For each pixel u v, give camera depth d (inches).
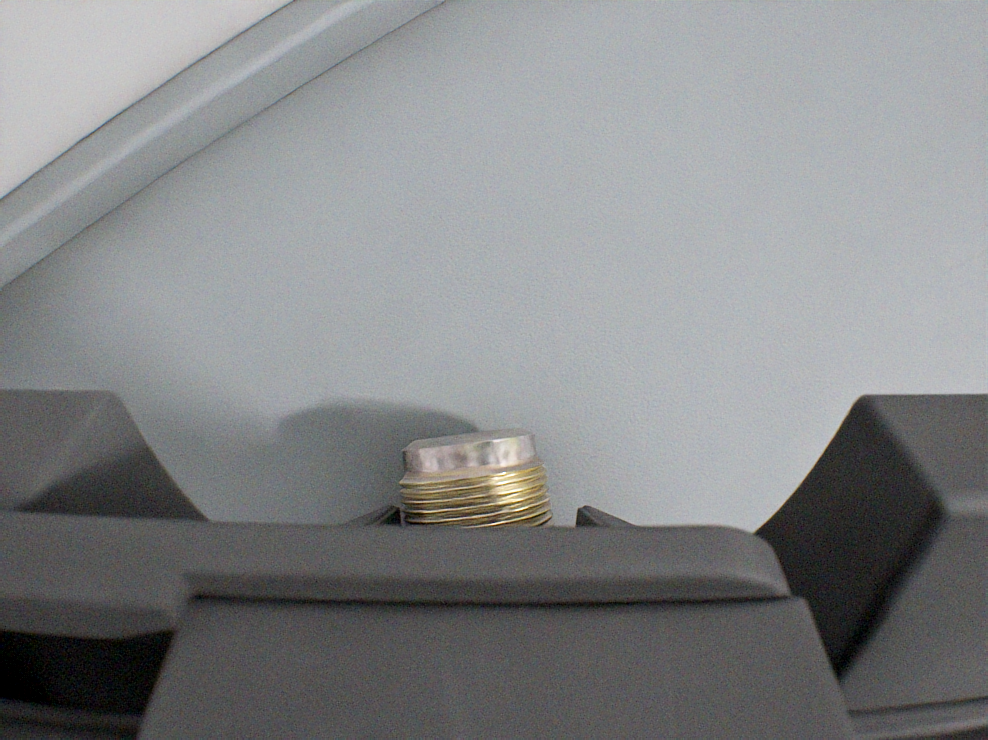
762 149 6.60
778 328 6.46
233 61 6.23
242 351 6.82
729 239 6.56
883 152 6.51
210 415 6.79
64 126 6.07
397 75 6.93
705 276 6.55
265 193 6.93
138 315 6.93
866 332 6.40
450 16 6.94
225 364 6.82
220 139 7.02
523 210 6.73
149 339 6.90
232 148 7.00
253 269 6.88
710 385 6.47
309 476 6.67
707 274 6.55
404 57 6.94
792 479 6.34
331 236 6.84
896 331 6.37
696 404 6.46
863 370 6.37
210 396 6.81
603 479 6.47
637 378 6.52
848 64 6.61
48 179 6.29
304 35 6.25
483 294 6.69
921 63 6.55
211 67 6.25
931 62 6.55
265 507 6.68
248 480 6.71
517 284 6.67
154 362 6.88
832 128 6.57
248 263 6.89
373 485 6.62
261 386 6.78
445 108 6.86
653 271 6.59
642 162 6.68
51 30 5.01
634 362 6.54
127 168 6.49
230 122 6.79
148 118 6.26
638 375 6.52
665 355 6.52
